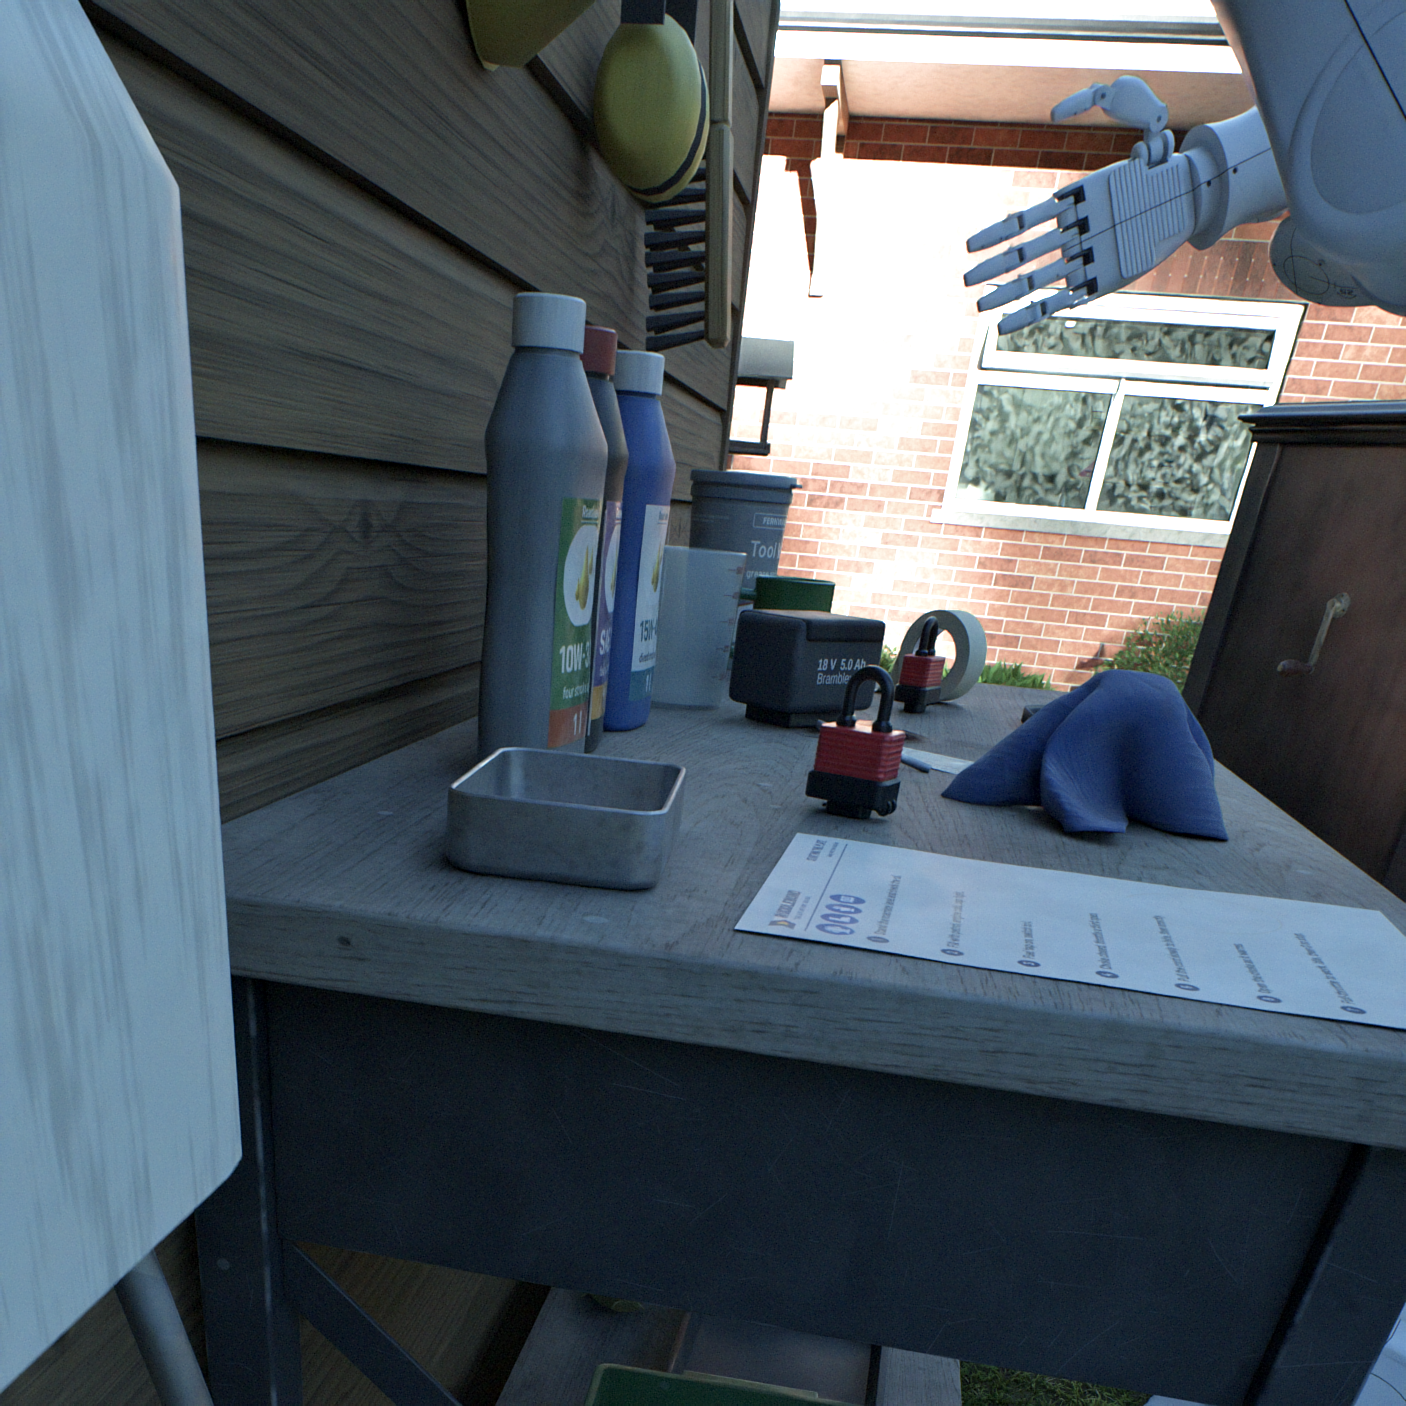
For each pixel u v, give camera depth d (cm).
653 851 58.1
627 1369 118.7
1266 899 66.7
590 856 58.1
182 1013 19.8
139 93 49.4
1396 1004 52.3
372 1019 60.2
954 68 579.7
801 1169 59.4
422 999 54.7
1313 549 217.6
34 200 13.5
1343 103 51.6
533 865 58.7
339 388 69.4
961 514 731.4
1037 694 149.5
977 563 744.8
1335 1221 54.3
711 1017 52.4
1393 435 201.5
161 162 15.8
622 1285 64.6
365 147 67.2
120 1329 65.7
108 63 15.1
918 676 122.5
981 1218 58.7
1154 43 548.9
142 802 17.7
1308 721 222.8
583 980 52.7
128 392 15.7
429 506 86.1
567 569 73.5
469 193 82.4
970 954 54.2
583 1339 144.7
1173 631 707.6
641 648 98.1
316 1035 61.3
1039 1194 57.5
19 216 13.3
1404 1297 55.1
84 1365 62.9
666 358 149.6
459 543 92.9
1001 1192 57.8
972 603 755.3
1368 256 52.6
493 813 57.8
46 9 14.0
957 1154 57.4
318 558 71.0
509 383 69.3
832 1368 142.8
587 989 52.9
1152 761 79.7
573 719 79.3
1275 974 55.0
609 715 99.4
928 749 105.0
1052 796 79.2
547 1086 60.0
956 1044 50.8
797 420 729.0
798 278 697.1
